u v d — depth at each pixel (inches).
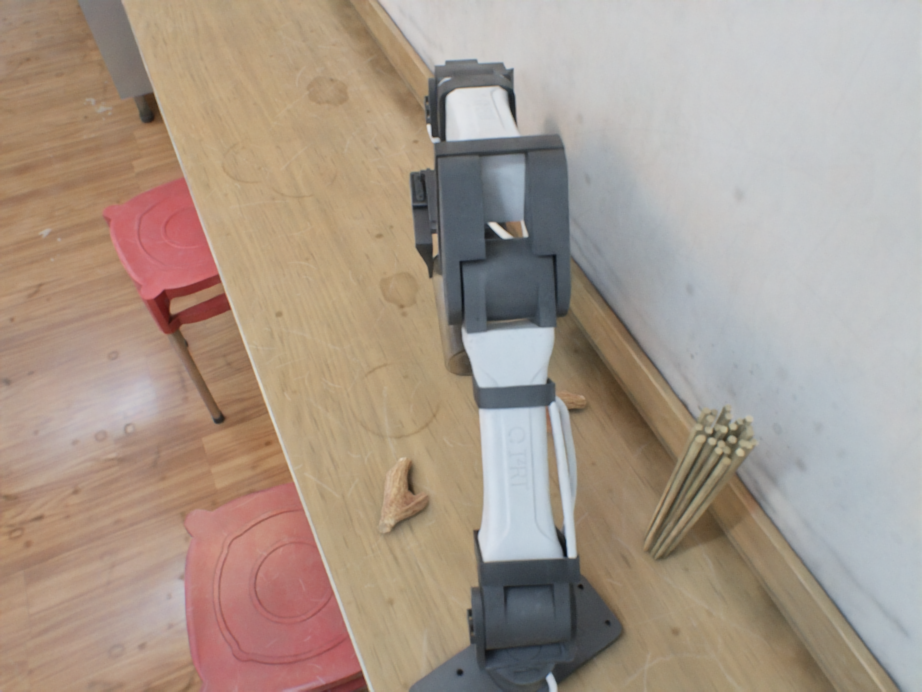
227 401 68.08
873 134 17.32
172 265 53.50
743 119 21.14
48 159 88.59
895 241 17.80
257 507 42.27
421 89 44.84
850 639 24.32
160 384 69.20
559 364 33.82
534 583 21.33
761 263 22.61
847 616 24.84
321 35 50.18
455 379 33.33
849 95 17.56
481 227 19.84
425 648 26.41
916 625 21.85
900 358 18.91
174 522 61.02
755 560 27.85
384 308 35.81
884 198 17.66
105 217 56.51
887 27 16.04
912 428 19.36
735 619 27.00
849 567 23.82
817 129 18.80
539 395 20.69
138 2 52.79
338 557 28.41
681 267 26.74
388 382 33.24
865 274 19.01
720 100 21.75
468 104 23.74
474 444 31.35
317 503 29.74
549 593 21.92
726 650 26.35
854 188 18.38
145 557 59.25
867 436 21.00
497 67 26.57
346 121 44.54
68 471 63.82
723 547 28.63
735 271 23.93
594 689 25.59
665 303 28.64
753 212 22.14
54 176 86.75
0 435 65.95
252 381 69.40
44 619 56.33
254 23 51.10
